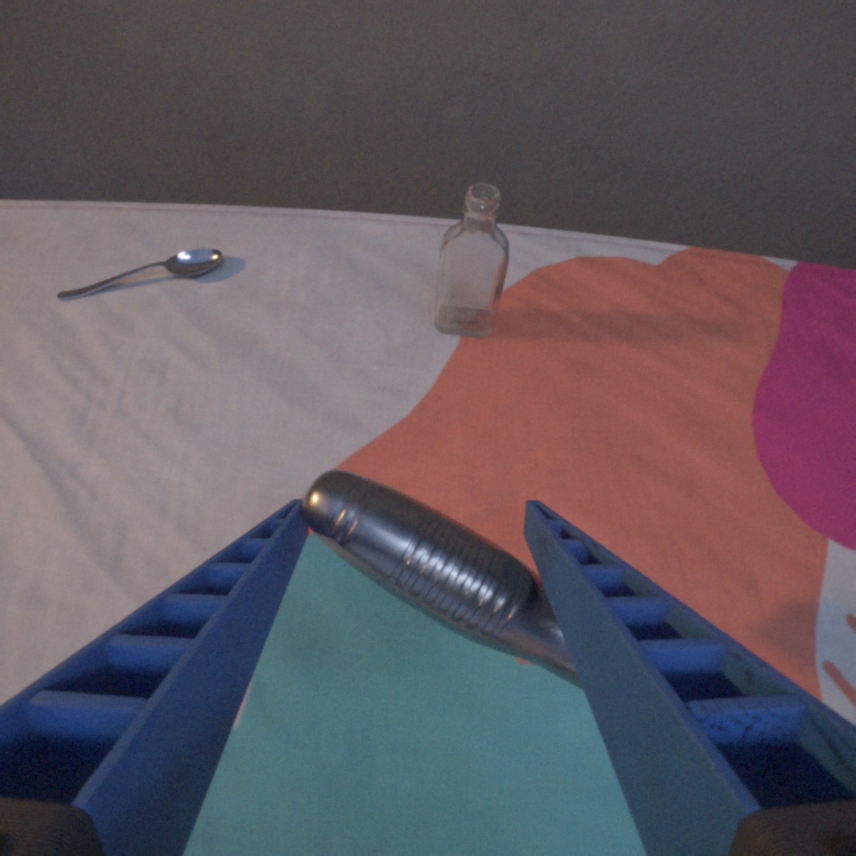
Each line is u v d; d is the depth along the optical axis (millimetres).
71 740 60
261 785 213
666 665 73
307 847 202
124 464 288
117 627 76
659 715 62
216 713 77
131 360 324
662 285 361
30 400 308
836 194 497
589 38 407
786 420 307
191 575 96
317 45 442
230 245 376
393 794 213
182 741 65
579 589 97
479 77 453
